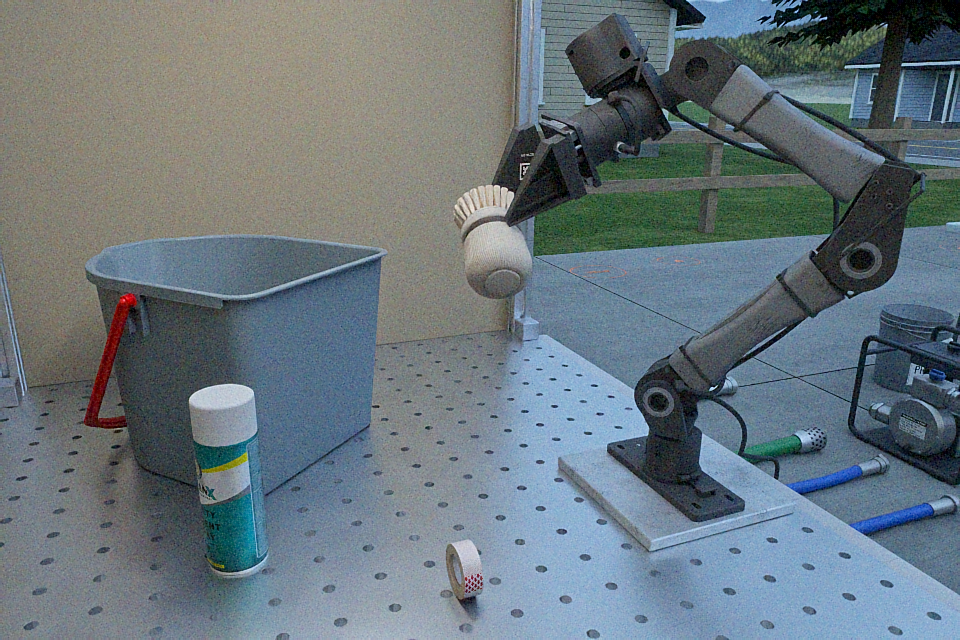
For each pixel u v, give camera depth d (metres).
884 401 3.310
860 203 0.696
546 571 0.748
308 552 0.773
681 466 0.866
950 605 0.710
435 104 1.324
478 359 1.346
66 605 0.689
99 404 0.918
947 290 5.276
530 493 0.894
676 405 0.835
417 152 1.336
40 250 1.142
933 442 2.652
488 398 1.173
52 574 0.733
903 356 3.364
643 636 0.659
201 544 0.785
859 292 0.730
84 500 0.866
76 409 1.113
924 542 2.255
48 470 0.933
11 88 1.068
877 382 3.508
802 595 0.716
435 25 1.283
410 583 0.726
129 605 0.690
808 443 2.768
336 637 0.653
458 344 1.426
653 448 0.878
